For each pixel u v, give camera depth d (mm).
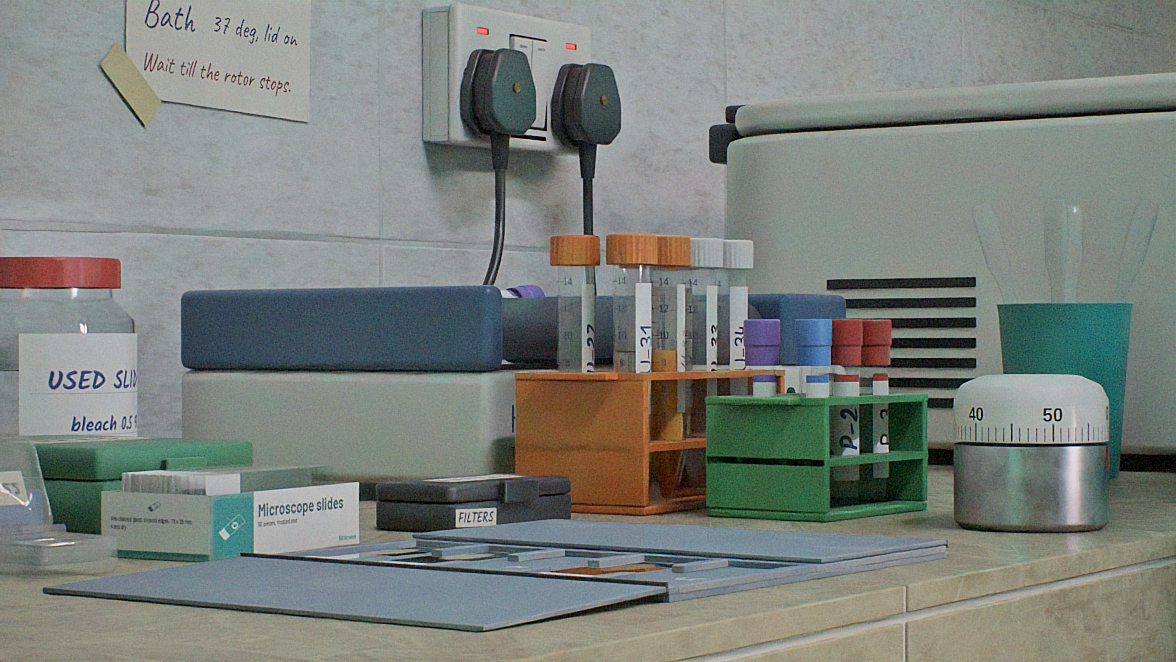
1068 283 1394
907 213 1452
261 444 1182
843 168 1476
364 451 1145
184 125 1315
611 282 1663
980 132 1425
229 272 1345
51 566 821
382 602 683
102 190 1264
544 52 1540
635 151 1689
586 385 1061
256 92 1361
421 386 1126
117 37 1274
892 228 1457
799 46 1885
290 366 1173
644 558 811
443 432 1119
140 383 1287
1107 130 1380
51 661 580
